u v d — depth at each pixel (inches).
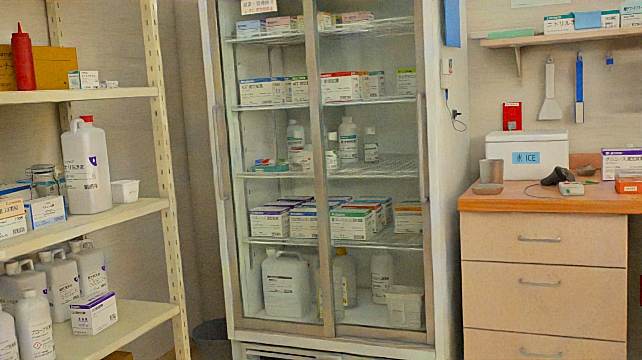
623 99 88.59
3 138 81.45
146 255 107.93
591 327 71.53
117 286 101.23
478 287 75.97
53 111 89.12
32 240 63.38
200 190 119.28
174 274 85.70
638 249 90.88
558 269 71.96
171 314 84.57
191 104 117.05
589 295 71.07
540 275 72.86
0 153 81.03
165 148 83.25
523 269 73.51
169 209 84.31
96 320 77.04
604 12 81.40
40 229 68.17
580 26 82.46
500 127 95.79
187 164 119.10
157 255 110.70
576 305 71.80
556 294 72.48
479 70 95.69
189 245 119.65
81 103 94.08
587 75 89.93
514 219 73.02
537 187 78.81
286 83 90.45
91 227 70.91
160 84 83.06
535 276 73.10
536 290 73.31
